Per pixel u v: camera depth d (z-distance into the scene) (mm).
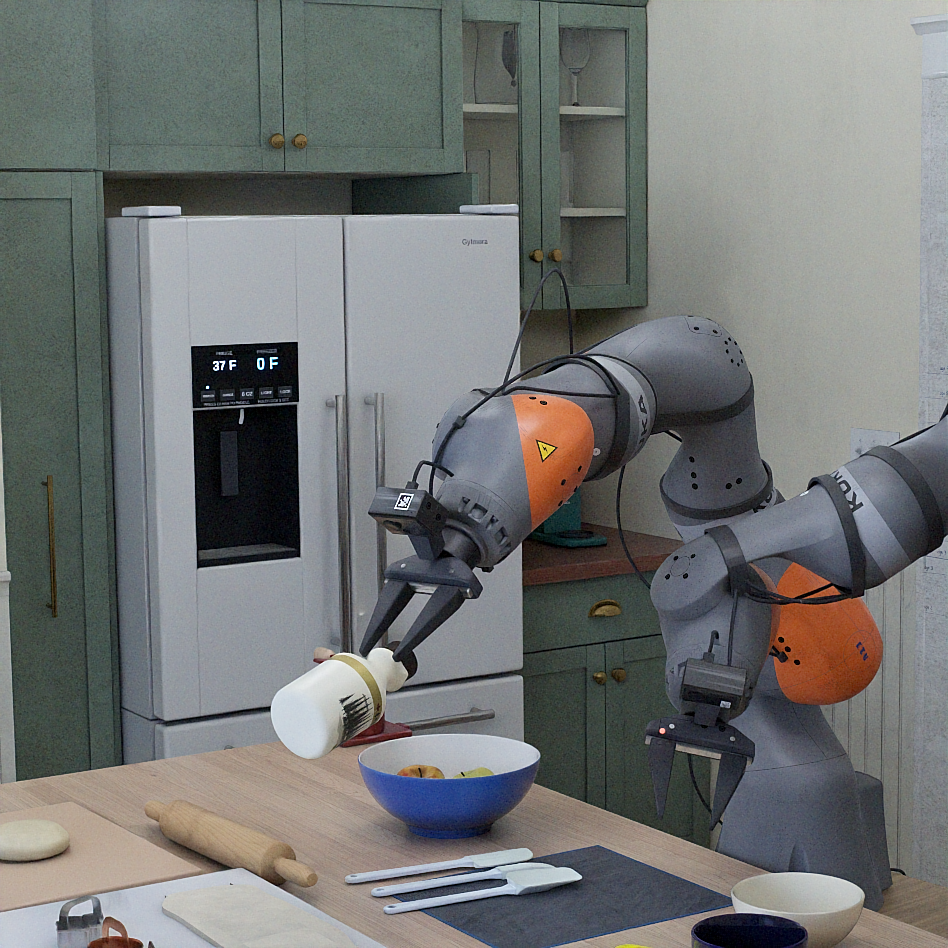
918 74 4685
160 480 4358
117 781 3149
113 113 4531
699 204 5369
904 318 4779
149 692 4472
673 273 5480
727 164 5264
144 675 4484
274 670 4543
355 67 4838
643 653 5336
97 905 2384
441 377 4702
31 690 4468
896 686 4882
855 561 2345
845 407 4966
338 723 2035
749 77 5169
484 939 2424
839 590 2422
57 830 2717
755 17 5133
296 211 5365
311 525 4559
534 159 5338
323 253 4514
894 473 2355
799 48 5008
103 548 4518
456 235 4689
